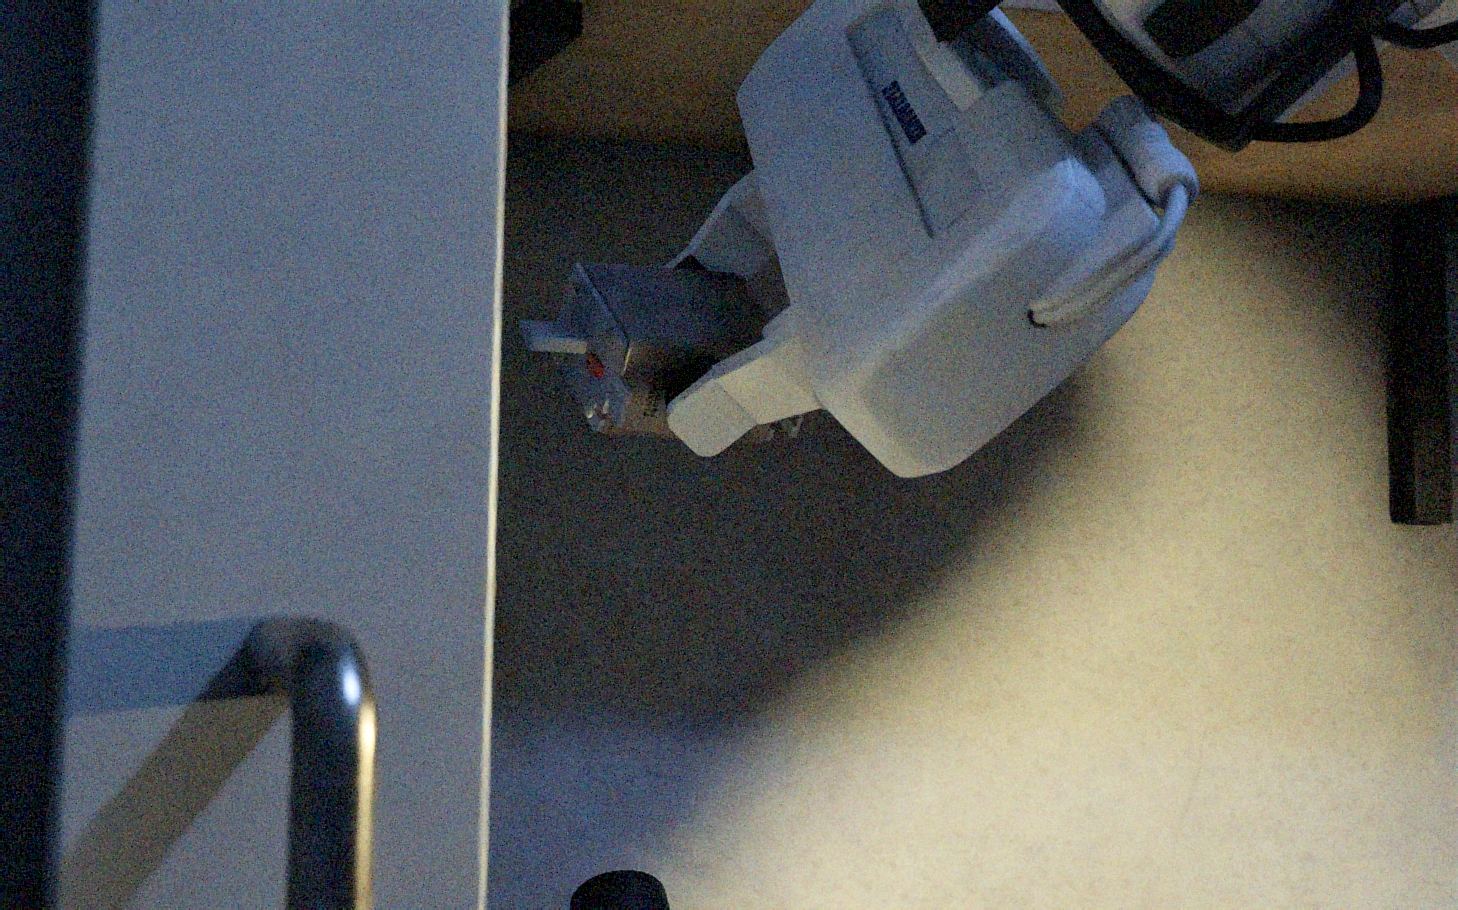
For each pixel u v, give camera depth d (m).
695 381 0.548
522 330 0.578
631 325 0.557
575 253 0.939
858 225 0.517
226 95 0.333
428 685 0.329
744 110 0.626
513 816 0.905
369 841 0.284
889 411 0.473
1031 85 0.569
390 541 0.331
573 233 0.940
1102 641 0.969
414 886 0.325
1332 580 0.996
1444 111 0.837
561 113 0.898
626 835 0.914
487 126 0.341
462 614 0.332
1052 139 0.477
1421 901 0.987
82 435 0.323
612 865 0.911
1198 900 0.964
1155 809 0.965
